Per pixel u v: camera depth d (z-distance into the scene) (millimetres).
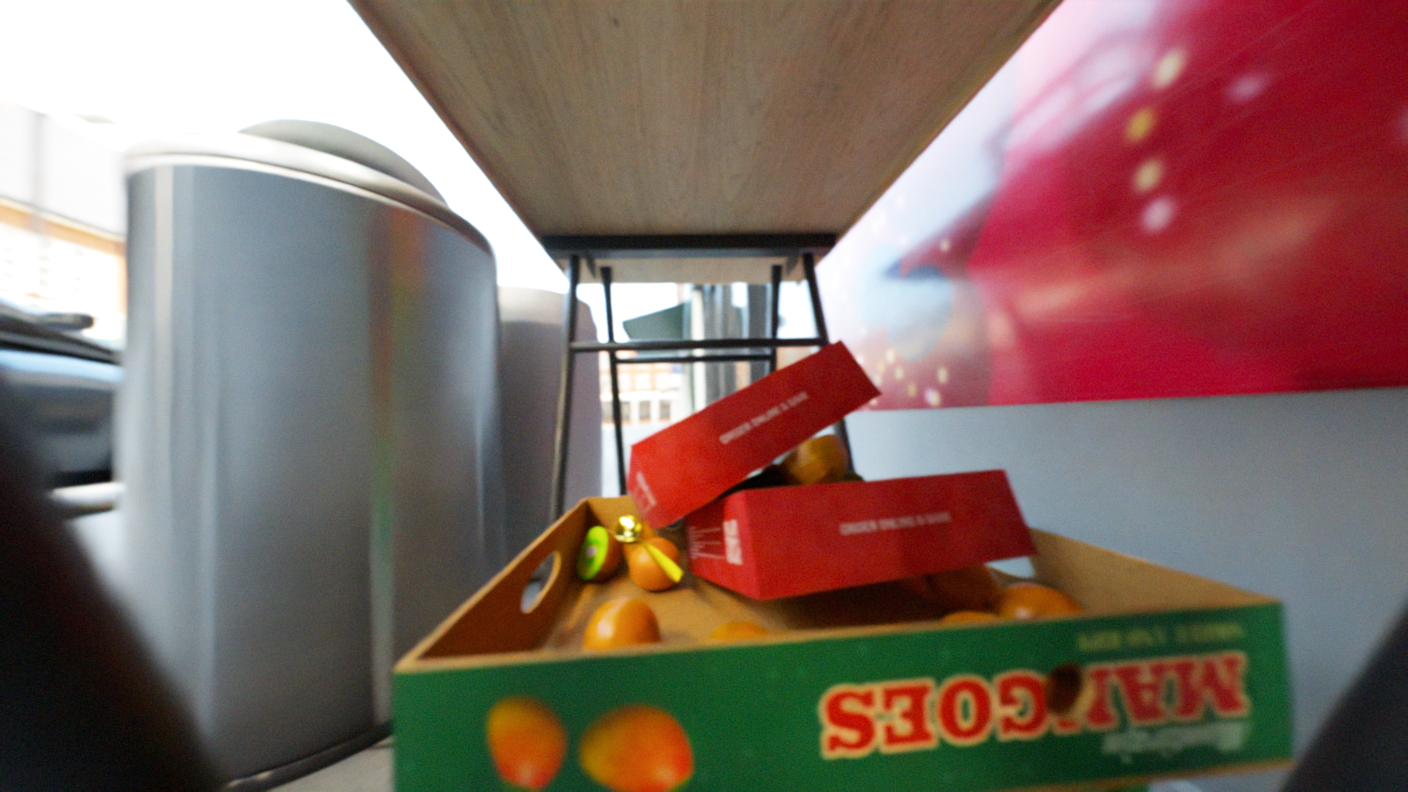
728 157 469
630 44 324
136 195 340
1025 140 435
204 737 87
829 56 341
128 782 73
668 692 145
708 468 245
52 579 65
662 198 551
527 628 257
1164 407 320
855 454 876
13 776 63
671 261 770
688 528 378
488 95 370
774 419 269
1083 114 373
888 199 709
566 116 398
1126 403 347
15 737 62
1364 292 225
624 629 210
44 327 1577
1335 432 237
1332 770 109
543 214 582
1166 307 315
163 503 328
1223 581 289
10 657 61
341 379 374
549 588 304
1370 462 226
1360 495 230
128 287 342
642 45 326
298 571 351
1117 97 345
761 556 201
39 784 65
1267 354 263
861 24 314
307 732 350
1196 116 294
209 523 330
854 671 150
